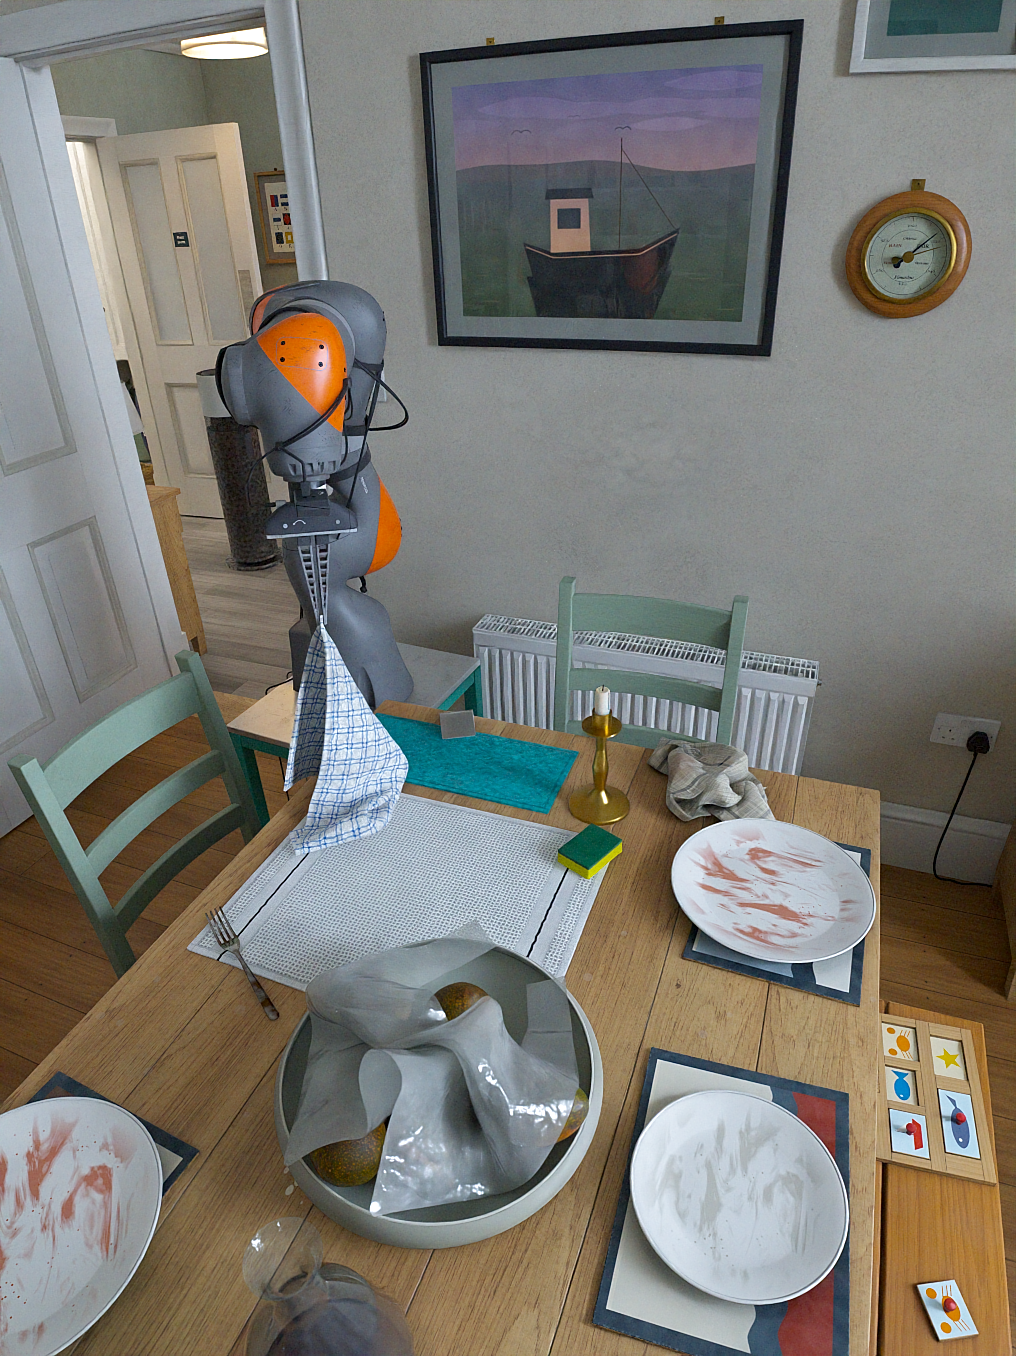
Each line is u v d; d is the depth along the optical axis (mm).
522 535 2161
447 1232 696
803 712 1970
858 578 1897
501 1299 704
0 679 2323
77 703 2588
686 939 1057
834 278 1621
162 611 2913
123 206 4107
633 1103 863
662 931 1070
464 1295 707
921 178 1487
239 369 1016
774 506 1888
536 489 2084
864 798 1290
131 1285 716
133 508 2710
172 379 4525
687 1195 767
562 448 2006
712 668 1999
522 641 2160
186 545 4537
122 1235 739
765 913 1075
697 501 1949
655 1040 930
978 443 1670
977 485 1709
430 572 2323
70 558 2474
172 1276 723
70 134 3828
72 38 1915
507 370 1960
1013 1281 1325
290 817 1294
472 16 1617
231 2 1753
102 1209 765
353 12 1689
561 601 1649
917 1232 1005
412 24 1663
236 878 1178
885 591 1889
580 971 1019
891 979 1891
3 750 2366
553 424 1984
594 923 1086
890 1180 1065
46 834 1202
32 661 2408
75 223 2324
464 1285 714
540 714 2257
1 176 2042
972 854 2111
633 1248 733
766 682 1964
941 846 2133
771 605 2007
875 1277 963
